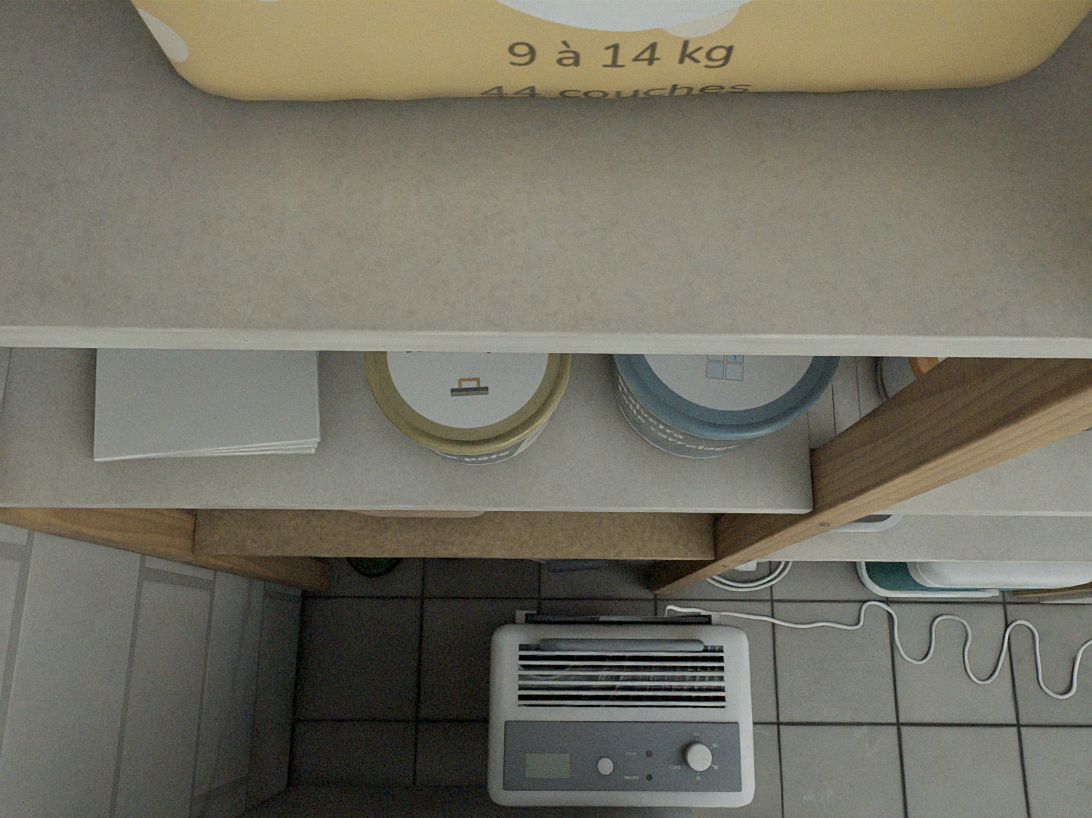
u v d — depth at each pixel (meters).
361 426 0.616
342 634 1.532
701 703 1.040
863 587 1.563
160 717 0.984
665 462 0.613
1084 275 0.272
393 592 1.550
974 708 1.516
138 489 0.604
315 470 0.608
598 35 0.238
